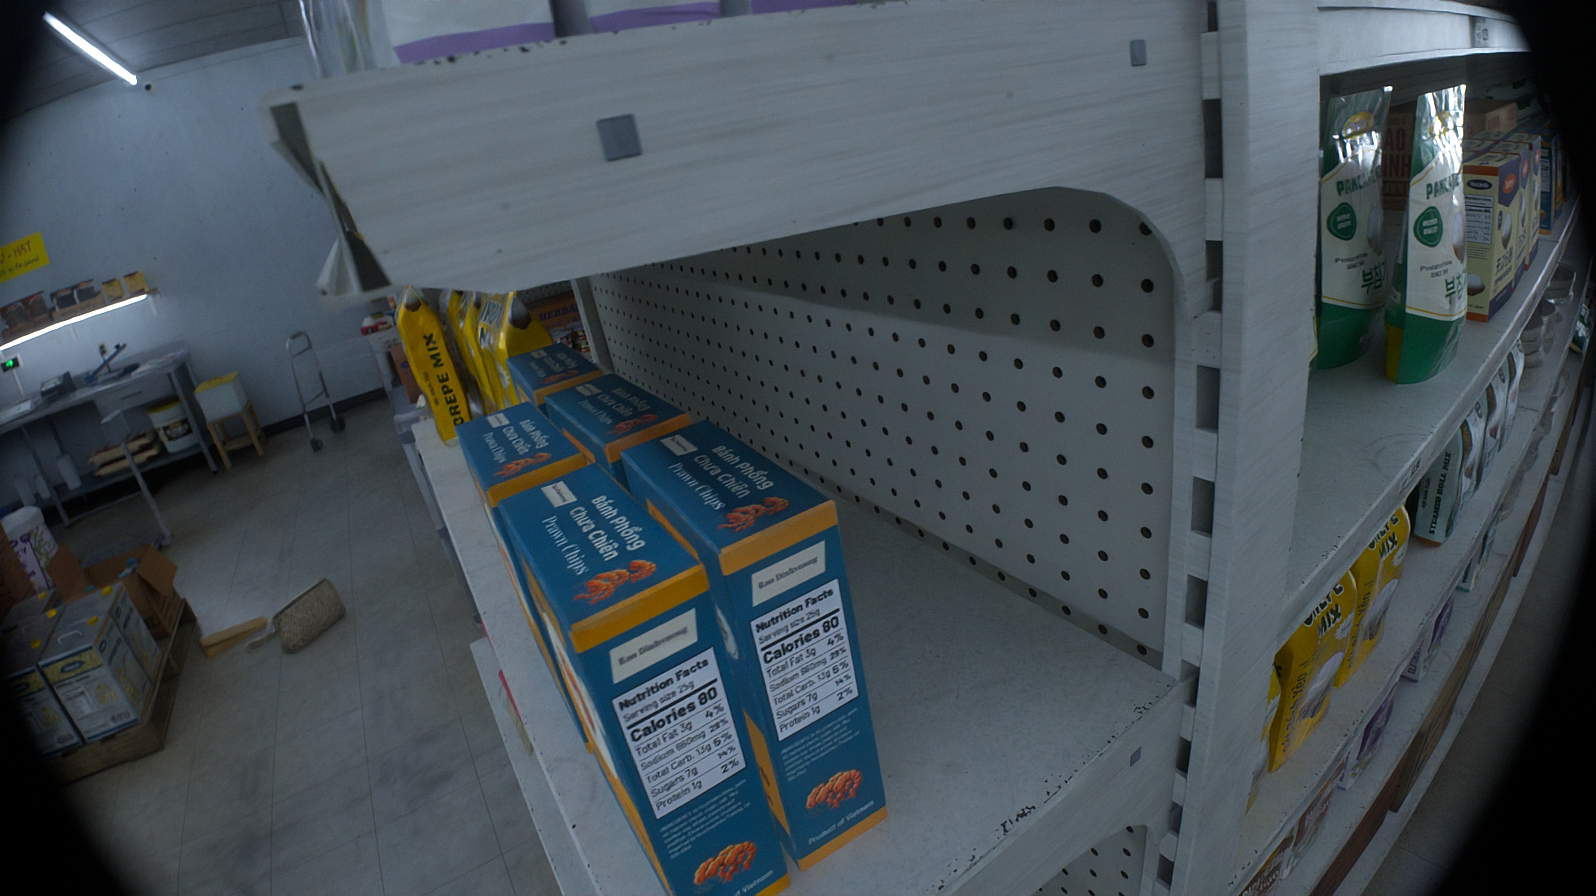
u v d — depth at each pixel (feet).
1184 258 0.826
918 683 1.211
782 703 0.830
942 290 1.368
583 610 0.687
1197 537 0.995
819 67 0.517
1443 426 1.900
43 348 15.254
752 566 0.764
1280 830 1.884
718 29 0.471
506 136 0.417
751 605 0.775
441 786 6.335
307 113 0.359
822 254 1.670
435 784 6.367
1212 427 0.976
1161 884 1.283
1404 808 3.771
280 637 8.681
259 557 11.638
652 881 0.946
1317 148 0.863
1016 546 1.436
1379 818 3.583
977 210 1.226
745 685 0.829
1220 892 1.374
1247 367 0.861
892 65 0.551
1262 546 1.012
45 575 11.261
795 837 0.896
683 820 0.784
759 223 0.519
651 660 0.717
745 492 0.851
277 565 11.235
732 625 0.789
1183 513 1.002
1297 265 0.888
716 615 0.748
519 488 1.026
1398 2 1.072
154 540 12.506
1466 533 2.765
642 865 0.973
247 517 13.459
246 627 9.389
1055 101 0.655
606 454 1.081
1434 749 4.062
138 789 6.599
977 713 1.125
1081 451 1.210
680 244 0.490
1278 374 0.918
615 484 0.940
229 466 16.682
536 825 2.414
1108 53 0.682
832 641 0.844
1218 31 0.748
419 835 5.822
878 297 1.545
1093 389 1.146
